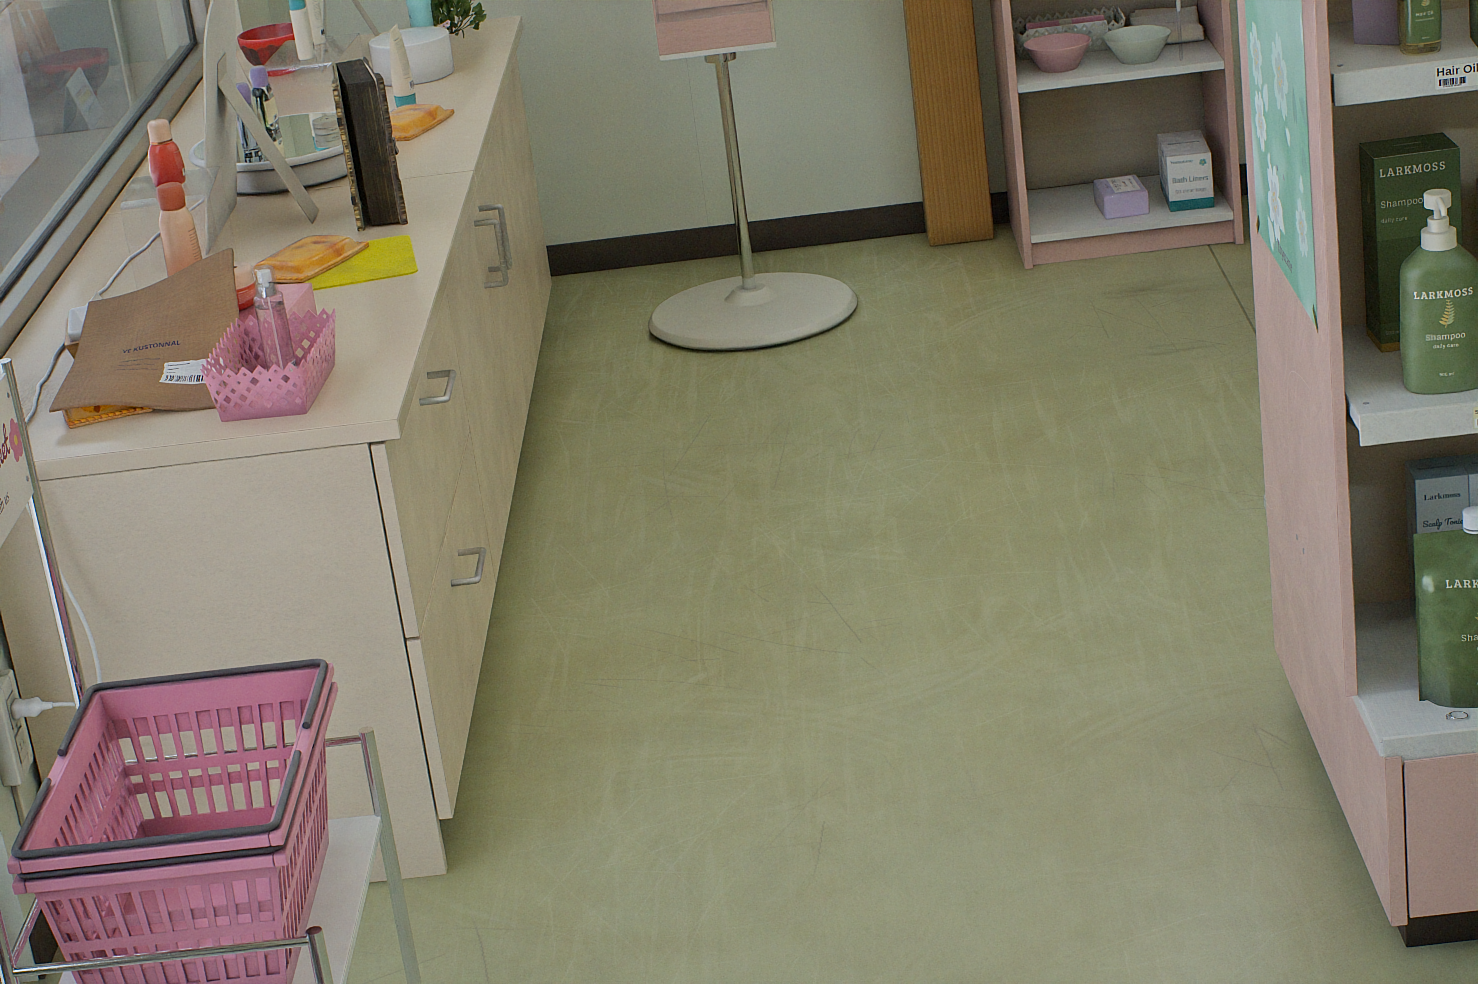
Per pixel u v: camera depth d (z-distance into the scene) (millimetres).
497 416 4383
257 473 3309
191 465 3304
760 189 5713
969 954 3192
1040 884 3315
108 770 2909
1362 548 3233
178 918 2657
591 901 3405
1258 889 3245
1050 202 5608
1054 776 3554
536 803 3656
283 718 2943
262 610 3374
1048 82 5311
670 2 5041
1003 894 3304
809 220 5730
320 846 2917
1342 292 3118
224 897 2847
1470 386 2902
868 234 5742
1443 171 2967
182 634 3385
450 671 3600
